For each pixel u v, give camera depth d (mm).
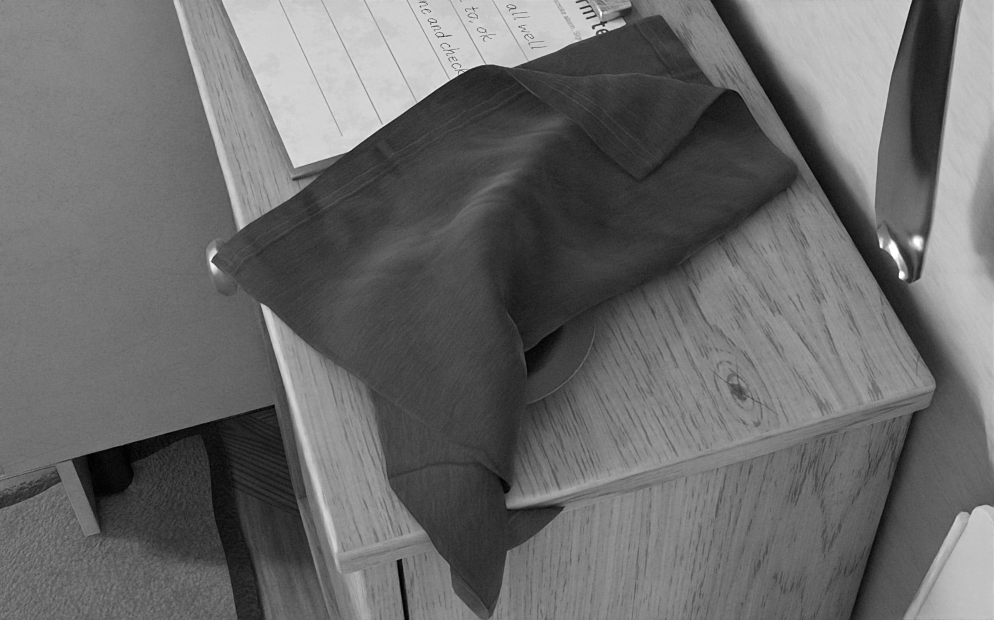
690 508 838
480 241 800
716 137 892
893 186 741
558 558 836
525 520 763
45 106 1219
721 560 893
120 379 1481
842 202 906
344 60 938
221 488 1680
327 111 913
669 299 830
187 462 1701
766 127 901
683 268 842
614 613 902
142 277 1389
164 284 1404
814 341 811
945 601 793
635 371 803
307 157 892
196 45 955
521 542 771
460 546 753
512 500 761
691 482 818
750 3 964
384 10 963
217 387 1532
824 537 909
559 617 886
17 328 1390
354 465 774
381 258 836
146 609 1598
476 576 759
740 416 785
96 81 1216
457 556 754
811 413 785
